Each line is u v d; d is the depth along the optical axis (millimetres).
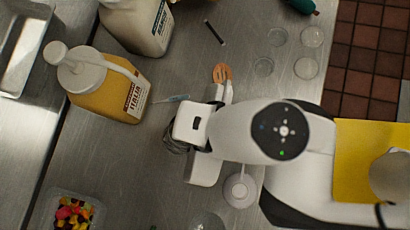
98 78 610
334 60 1724
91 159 852
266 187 399
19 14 1000
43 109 913
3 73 963
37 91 899
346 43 1736
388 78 1656
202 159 494
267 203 386
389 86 1645
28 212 857
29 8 934
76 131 879
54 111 906
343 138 850
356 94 1662
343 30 1757
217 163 503
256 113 323
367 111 1633
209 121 427
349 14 1774
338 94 1676
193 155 497
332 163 384
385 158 794
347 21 1767
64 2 994
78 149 865
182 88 861
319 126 366
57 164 864
